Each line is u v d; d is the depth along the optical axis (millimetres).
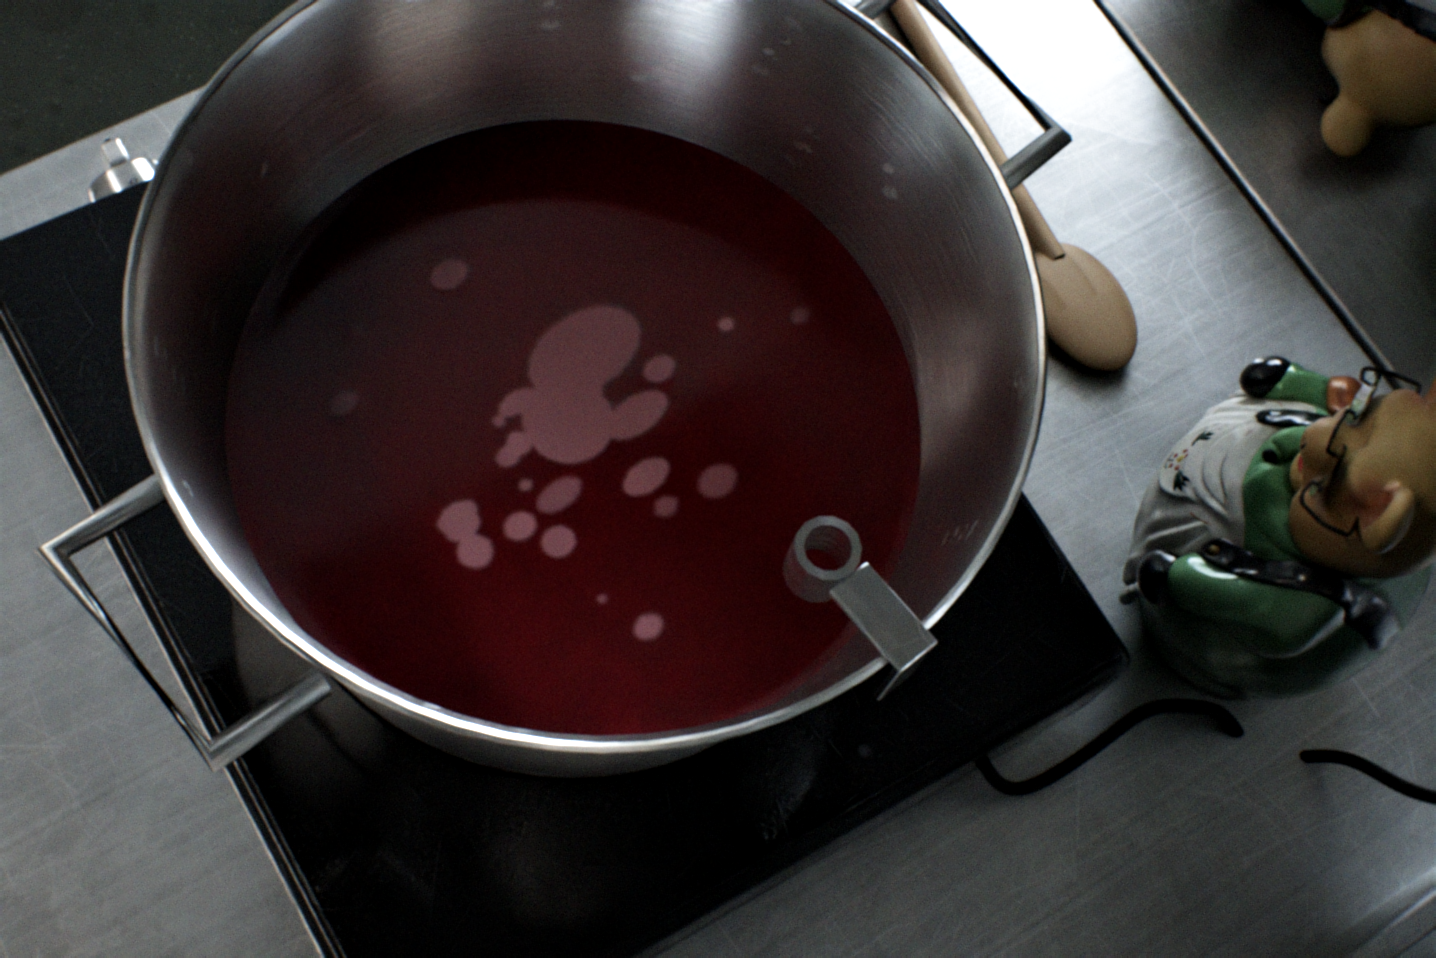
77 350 755
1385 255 943
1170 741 839
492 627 671
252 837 772
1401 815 841
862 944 790
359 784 710
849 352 727
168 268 620
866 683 750
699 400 712
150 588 726
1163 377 902
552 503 689
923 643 586
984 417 660
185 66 1910
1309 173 954
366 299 708
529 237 726
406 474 686
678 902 711
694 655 677
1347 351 921
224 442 678
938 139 669
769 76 706
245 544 658
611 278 725
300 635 570
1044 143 678
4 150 1851
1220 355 911
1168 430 893
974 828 813
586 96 735
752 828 724
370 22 664
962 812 815
